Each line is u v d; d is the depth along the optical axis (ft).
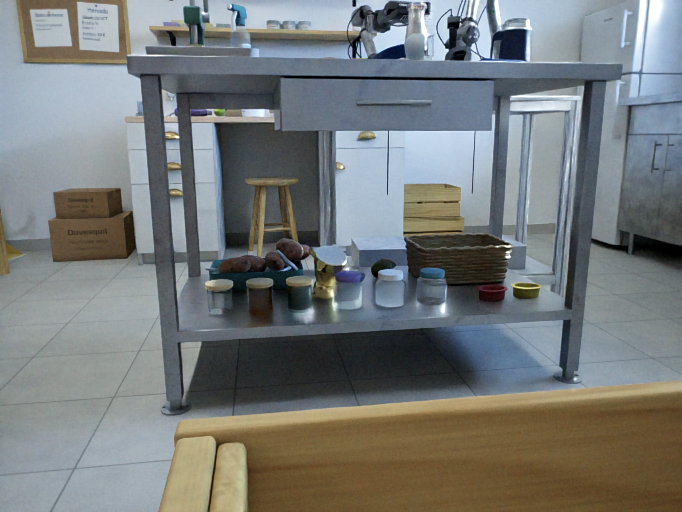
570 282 5.016
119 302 7.646
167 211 4.263
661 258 10.221
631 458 0.485
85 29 10.321
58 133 10.677
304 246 5.965
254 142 11.291
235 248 11.232
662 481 0.496
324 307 5.101
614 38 10.503
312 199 11.736
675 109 9.070
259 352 5.881
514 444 0.462
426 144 11.863
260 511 0.438
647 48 10.000
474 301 5.269
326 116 4.235
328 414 0.442
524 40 5.566
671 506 0.504
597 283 8.537
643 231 9.938
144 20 10.482
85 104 10.640
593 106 4.619
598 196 11.181
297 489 0.439
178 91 5.569
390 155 10.017
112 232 10.189
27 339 6.275
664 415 0.480
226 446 0.409
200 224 9.753
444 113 4.374
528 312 4.951
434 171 12.022
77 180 10.917
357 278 4.994
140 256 9.775
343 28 11.078
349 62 4.137
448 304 5.179
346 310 5.012
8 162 10.650
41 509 3.428
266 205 11.611
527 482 0.473
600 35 10.925
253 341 6.193
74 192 10.047
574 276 4.949
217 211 9.815
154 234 4.284
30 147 10.653
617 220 10.666
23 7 10.087
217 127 10.228
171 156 9.426
